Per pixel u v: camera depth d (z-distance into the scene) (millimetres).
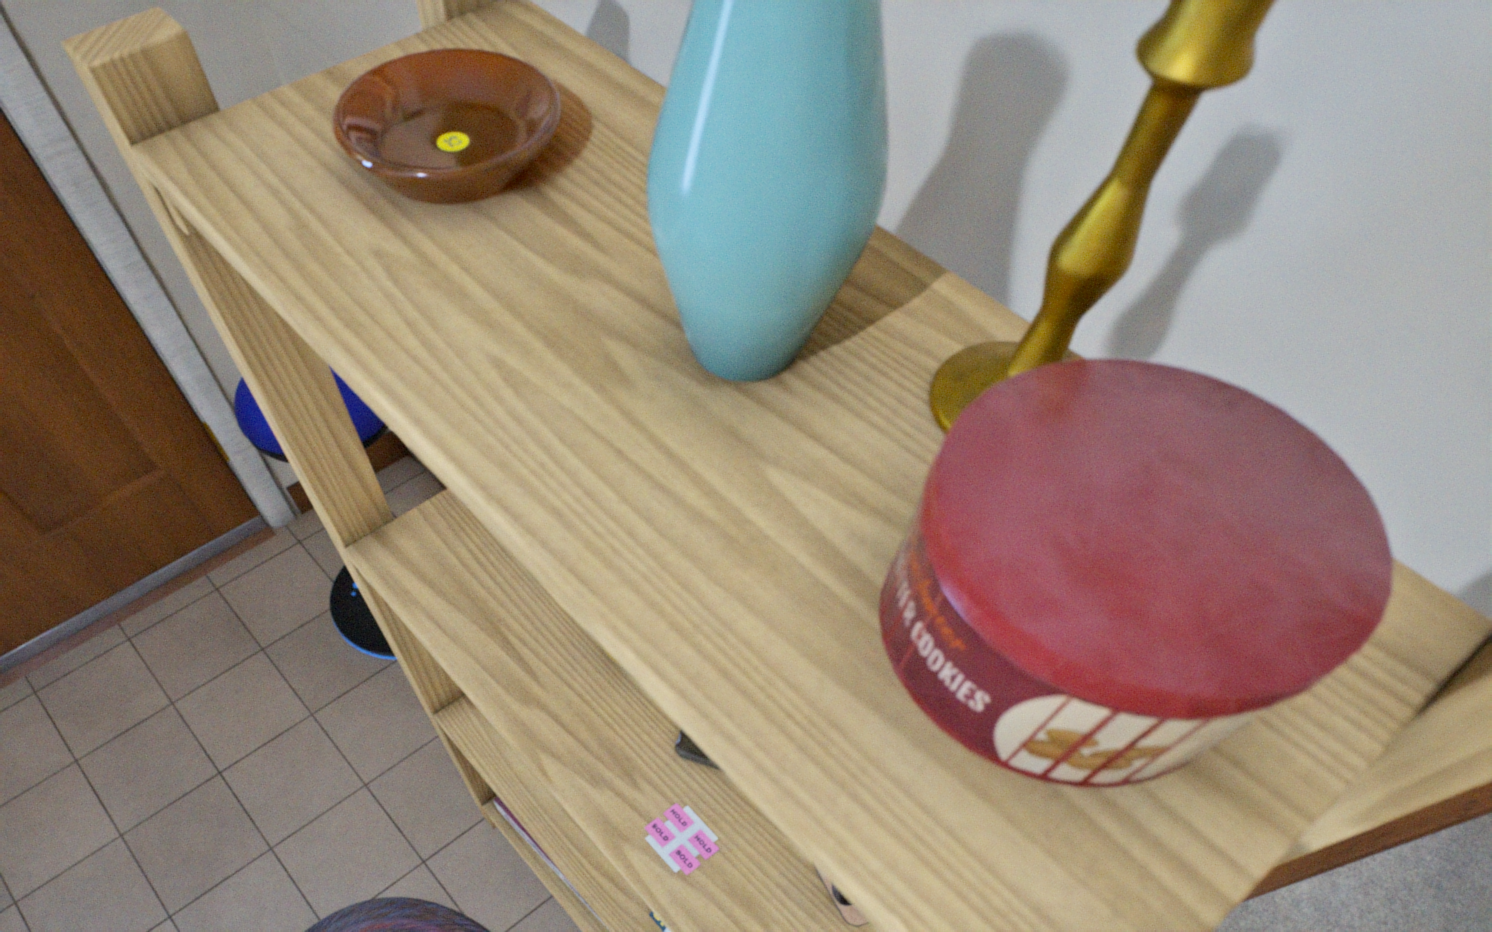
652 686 336
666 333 417
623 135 492
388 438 2017
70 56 466
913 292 430
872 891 293
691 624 342
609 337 416
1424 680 329
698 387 401
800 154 295
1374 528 267
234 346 620
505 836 1515
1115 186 297
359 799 1690
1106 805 307
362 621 1854
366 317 423
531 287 433
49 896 1605
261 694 1797
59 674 1820
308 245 448
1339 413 478
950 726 315
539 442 386
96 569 1779
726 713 324
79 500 1653
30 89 1156
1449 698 317
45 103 1177
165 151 486
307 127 496
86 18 1153
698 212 317
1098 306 547
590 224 455
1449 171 385
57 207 1286
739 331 364
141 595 1895
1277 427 286
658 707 757
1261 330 483
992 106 523
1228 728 273
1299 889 1604
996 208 561
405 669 1091
